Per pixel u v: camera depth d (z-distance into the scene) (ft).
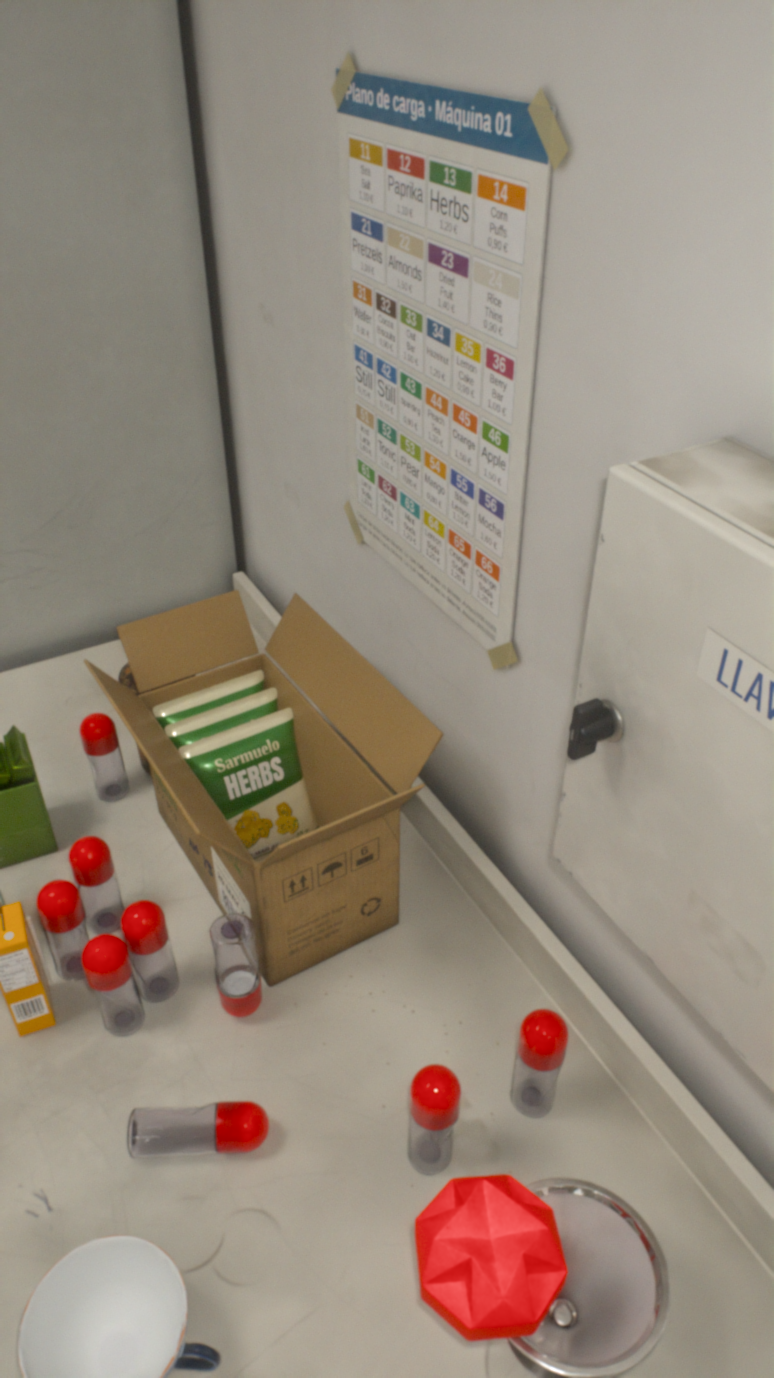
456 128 2.295
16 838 3.382
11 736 3.350
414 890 3.349
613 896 2.167
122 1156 2.628
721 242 1.749
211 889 3.279
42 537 4.165
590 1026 2.840
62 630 4.446
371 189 2.705
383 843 2.957
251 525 4.510
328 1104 2.742
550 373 2.280
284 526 4.133
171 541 4.469
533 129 2.068
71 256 3.636
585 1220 2.315
